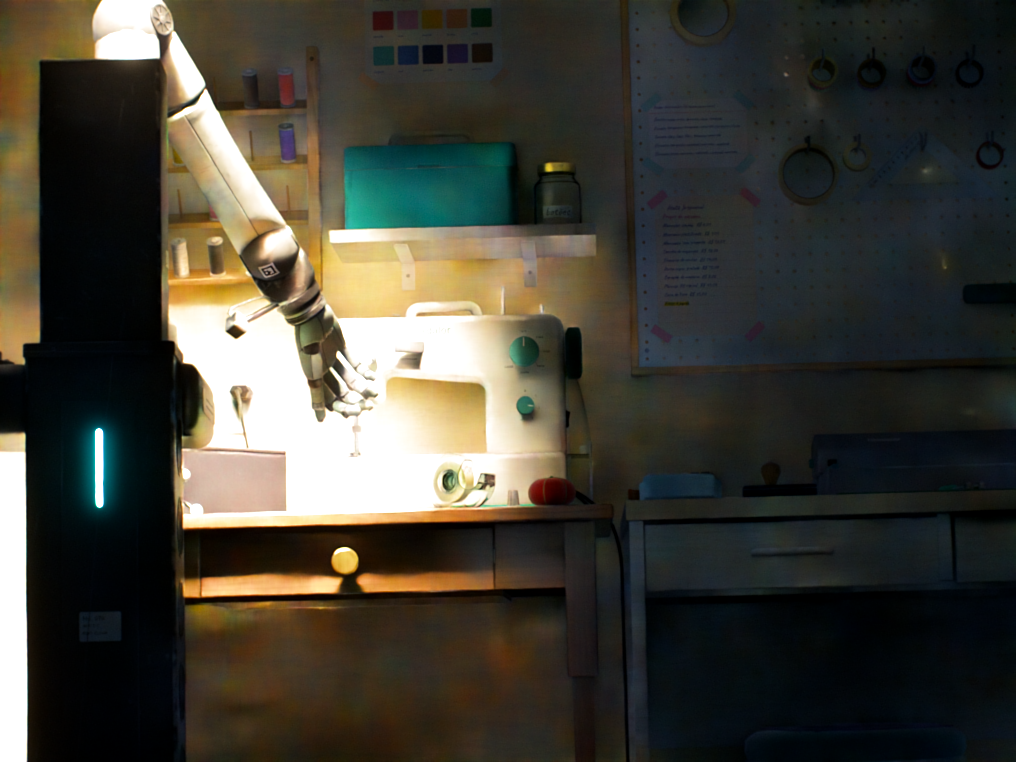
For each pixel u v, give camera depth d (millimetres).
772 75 3803
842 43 3807
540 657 3734
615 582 3745
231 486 3549
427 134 3724
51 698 2747
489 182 3642
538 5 3848
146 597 2765
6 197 3832
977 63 3777
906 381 3770
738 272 3770
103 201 2829
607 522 3324
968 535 3209
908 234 3795
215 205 3238
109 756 2740
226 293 3807
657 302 3767
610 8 3845
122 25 3091
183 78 3148
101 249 2822
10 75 3854
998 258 3764
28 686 2747
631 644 3266
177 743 2752
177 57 3141
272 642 3746
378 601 3423
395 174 3647
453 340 3469
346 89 3839
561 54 3838
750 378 3775
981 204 3774
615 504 3758
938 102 3793
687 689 3691
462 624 3743
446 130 3727
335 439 3778
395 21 3850
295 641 3745
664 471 3762
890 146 3787
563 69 3836
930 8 3810
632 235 3776
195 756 3729
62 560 2763
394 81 3839
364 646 3742
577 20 3844
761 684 3689
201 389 2874
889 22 3809
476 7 3849
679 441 3767
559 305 3794
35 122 3844
